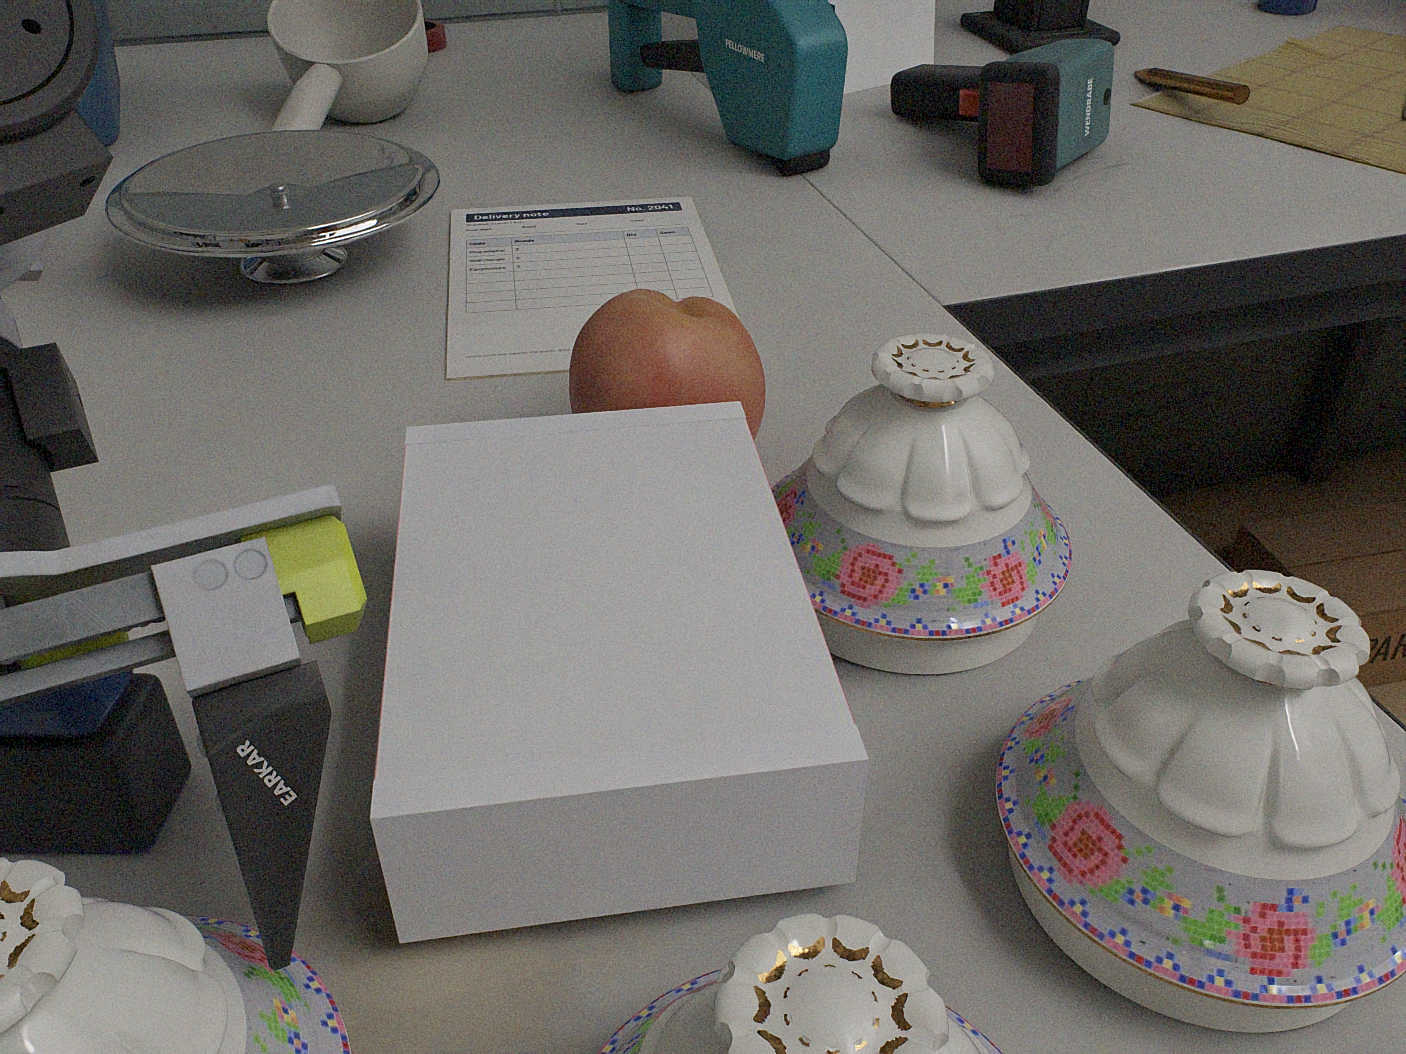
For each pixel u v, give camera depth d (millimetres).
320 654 410
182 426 529
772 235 702
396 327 606
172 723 351
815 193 755
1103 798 301
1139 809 294
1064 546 417
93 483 493
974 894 333
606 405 446
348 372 568
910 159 805
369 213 600
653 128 855
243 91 917
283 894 258
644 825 297
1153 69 932
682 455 410
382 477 497
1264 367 1670
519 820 288
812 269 664
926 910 328
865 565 388
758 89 764
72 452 266
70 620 243
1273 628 280
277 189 638
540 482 396
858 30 904
